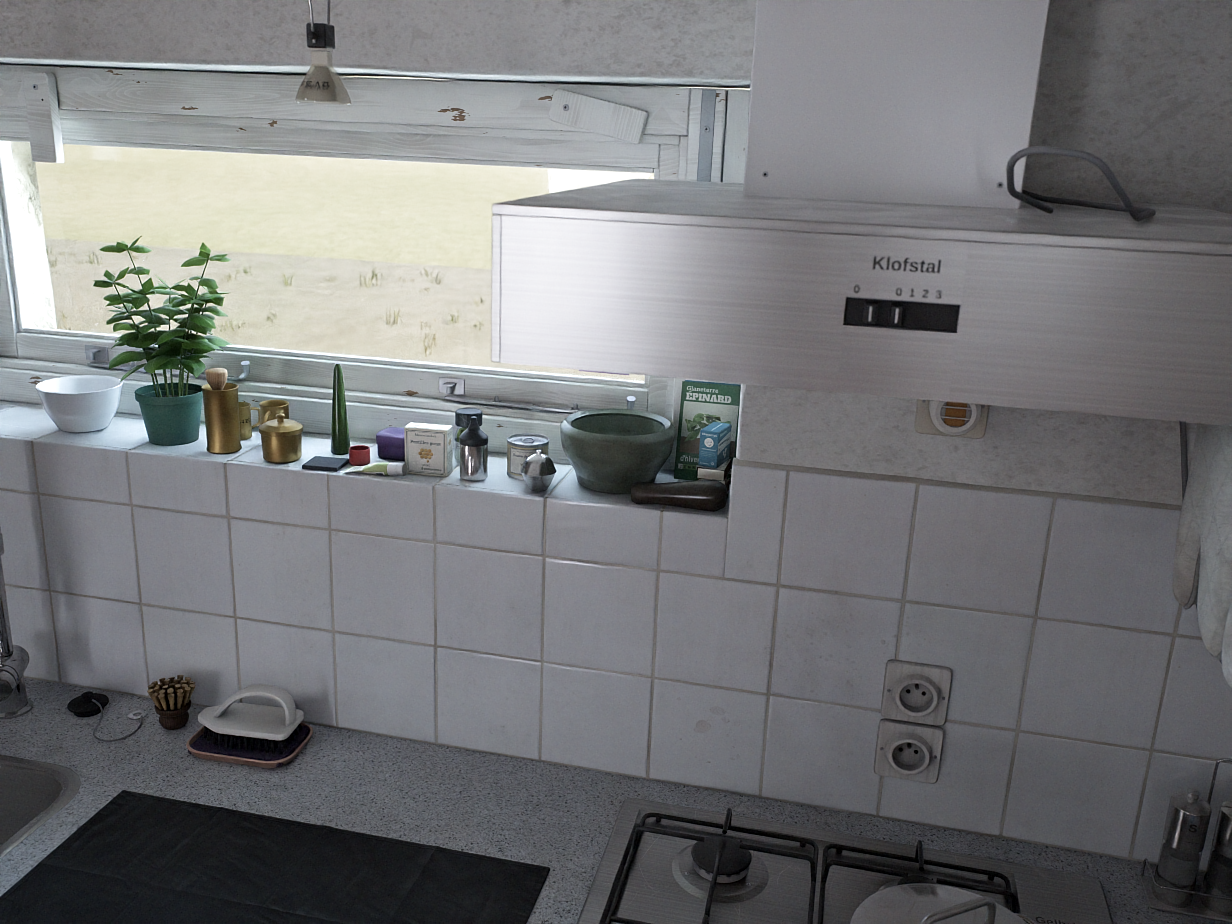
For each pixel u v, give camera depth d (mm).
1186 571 1071
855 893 1289
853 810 1445
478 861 1322
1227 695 1292
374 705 1573
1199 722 1308
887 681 1376
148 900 1238
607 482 1431
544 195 928
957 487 1299
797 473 1337
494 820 1402
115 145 1660
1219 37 1121
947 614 1343
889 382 786
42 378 1751
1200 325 730
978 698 1363
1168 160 1161
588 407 1596
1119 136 1166
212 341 1594
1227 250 714
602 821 1408
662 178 1480
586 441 1404
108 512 1586
